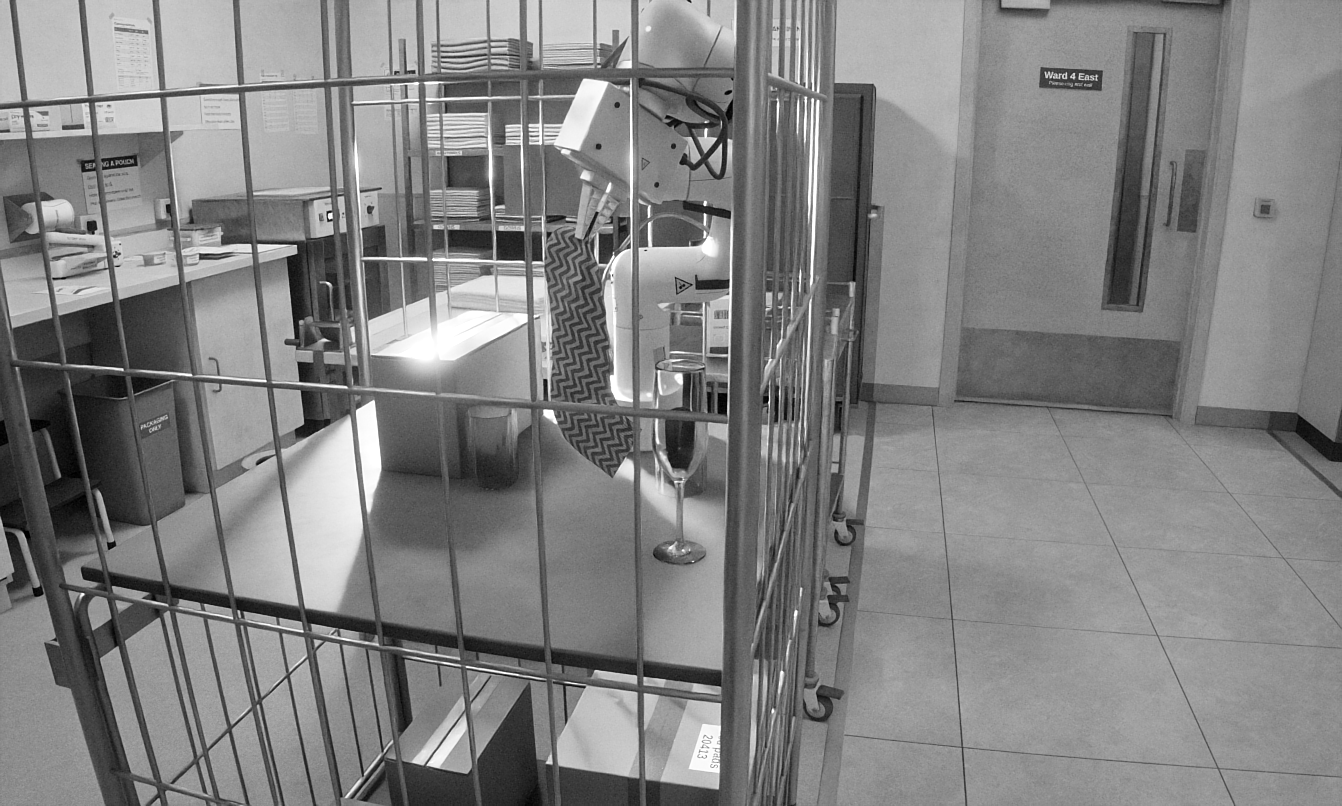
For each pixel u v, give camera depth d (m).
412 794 1.404
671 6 0.872
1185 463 3.840
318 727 2.087
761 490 1.178
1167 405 4.467
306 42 4.549
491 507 1.115
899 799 1.895
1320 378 3.988
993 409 4.571
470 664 0.829
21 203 2.982
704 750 1.339
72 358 3.279
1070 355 4.504
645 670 0.803
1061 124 4.205
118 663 2.285
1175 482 3.630
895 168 4.329
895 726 2.143
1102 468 3.786
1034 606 2.686
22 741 1.948
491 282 2.704
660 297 1.282
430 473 1.208
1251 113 3.907
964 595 2.758
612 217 4.374
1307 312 4.095
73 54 3.132
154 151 3.500
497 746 1.478
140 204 3.555
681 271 1.268
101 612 2.530
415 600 0.893
